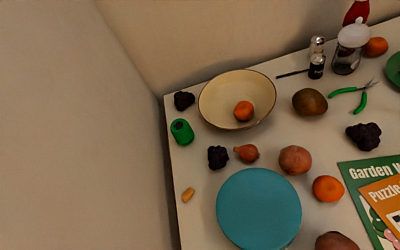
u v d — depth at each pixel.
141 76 0.812
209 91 0.755
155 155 0.706
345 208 0.509
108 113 0.494
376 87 0.647
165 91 0.892
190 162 0.677
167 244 0.589
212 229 0.559
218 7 0.669
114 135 0.491
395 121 0.583
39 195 0.271
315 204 0.528
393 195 0.492
